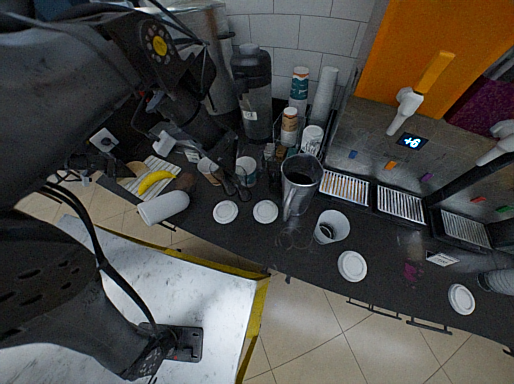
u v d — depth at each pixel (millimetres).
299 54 487
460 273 365
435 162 341
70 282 94
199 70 196
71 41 78
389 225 449
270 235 432
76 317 106
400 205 464
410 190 455
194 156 555
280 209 476
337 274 378
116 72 102
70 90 81
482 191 323
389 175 437
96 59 88
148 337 199
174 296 342
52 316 91
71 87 81
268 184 526
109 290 334
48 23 85
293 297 1079
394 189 468
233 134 263
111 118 507
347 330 961
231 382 257
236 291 355
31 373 248
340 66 477
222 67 452
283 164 335
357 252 407
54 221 1330
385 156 389
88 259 105
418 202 455
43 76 71
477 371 781
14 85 66
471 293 335
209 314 326
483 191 322
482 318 302
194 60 181
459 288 332
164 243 1269
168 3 432
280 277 1152
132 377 171
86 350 119
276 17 410
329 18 374
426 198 479
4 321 72
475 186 322
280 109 695
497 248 376
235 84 389
